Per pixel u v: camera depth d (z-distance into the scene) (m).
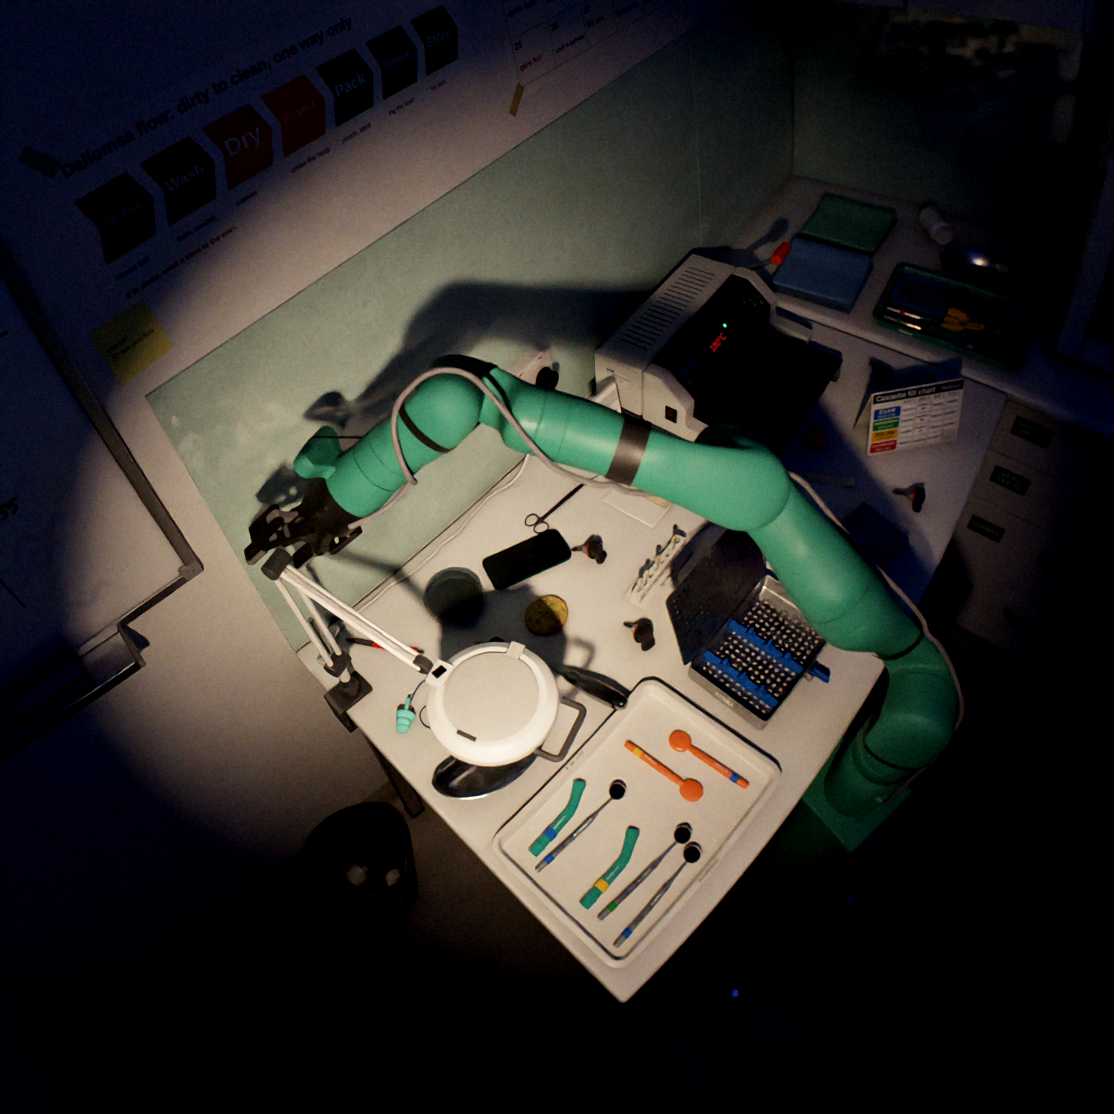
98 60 0.694
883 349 1.087
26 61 0.660
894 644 0.536
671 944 0.582
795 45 1.423
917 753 0.513
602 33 1.048
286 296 0.908
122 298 0.796
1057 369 0.831
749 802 0.666
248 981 1.349
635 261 1.296
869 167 1.405
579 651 0.953
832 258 1.288
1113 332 0.730
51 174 0.711
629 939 0.608
